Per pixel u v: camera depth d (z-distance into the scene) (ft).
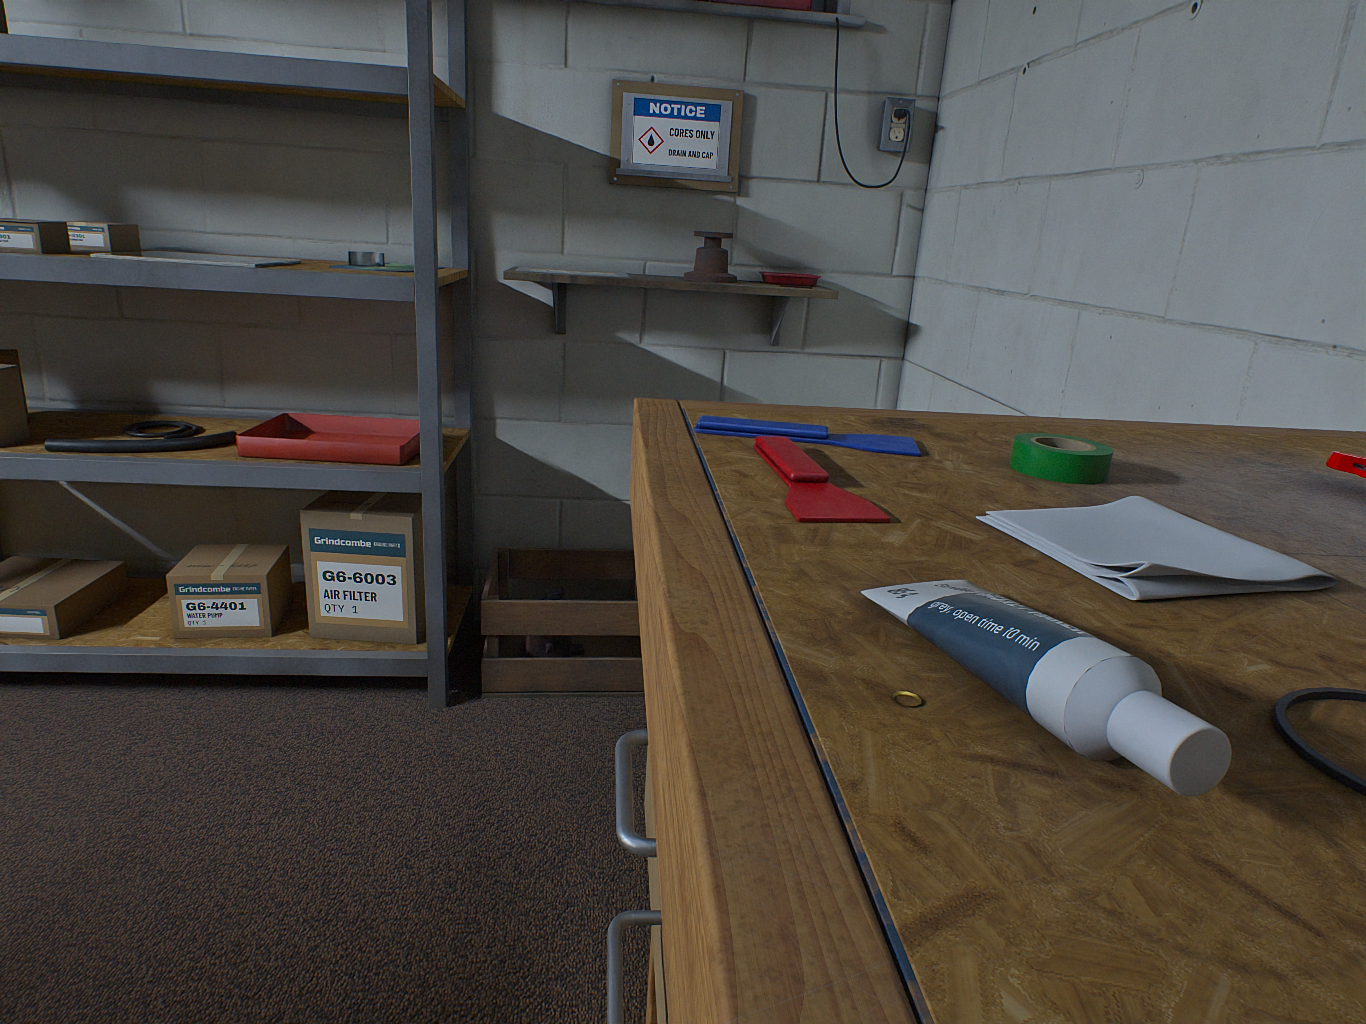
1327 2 3.077
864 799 0.748
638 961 4.253
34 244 5.285
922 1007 0.549
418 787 5.431
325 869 4.709
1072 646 0.829
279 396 6.989
